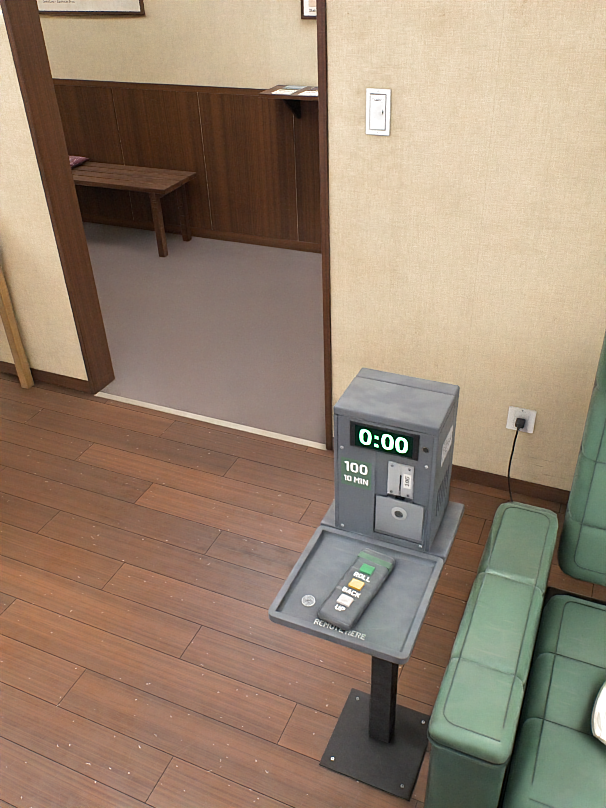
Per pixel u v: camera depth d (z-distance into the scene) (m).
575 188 1.885
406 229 2.132
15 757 1.734
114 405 2.998
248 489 2.526
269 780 1.667
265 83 3.890
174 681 1.894
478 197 1.998
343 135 2.060
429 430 1.149
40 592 2.163
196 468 2.633
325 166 2.120
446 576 2.165
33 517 2.441
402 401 1.208
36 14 2.382
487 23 1.769
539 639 1.459
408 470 1.204
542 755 1.231
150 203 4.597
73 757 1.729
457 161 1.970
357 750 1.716
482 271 2.105
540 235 1.985
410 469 1.201
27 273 2.865
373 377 1.274
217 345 3.397
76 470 2.646
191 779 1.675
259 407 2.952
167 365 3.257
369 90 1.959
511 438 2.363
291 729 1.771
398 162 2.037
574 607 1.490
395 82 1.928
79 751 1.741
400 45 1.875
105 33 4.113
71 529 2.386
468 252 2.092
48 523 2.414
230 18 3.783
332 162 2.115
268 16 3.700
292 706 1.823
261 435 2.790
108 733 1.778
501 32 1.767
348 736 1.746
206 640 1.999
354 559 1.300
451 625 2.015
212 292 3.888
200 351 3.355
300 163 4.045
